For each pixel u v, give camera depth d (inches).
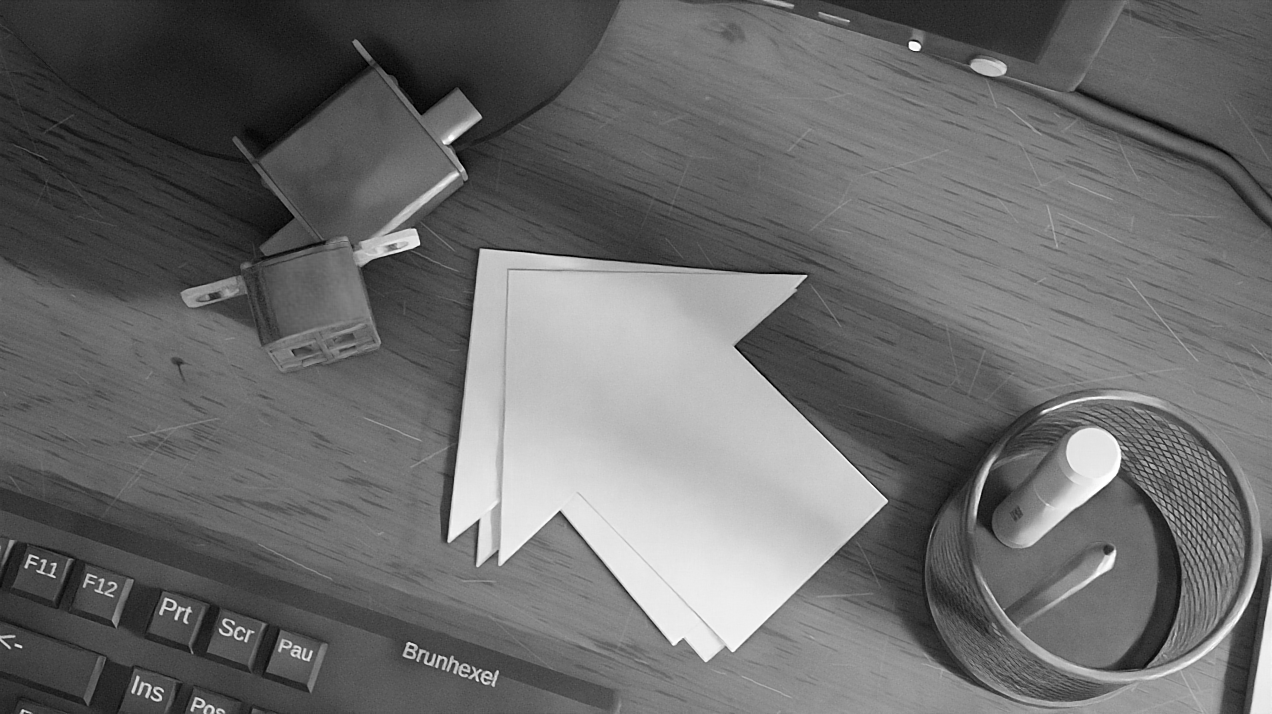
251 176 31.28
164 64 31.07
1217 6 31.94
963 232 31.22
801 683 29.92
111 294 30.91
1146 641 29.97
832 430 30.63
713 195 31.29
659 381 30.62
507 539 30.16
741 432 30.49
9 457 30.43
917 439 30.61
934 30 27.59
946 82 31.66
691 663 29.96
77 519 29.58
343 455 30.49
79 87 31.26
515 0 31.29
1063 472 25.66
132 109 31.14
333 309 28.07
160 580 29.32
